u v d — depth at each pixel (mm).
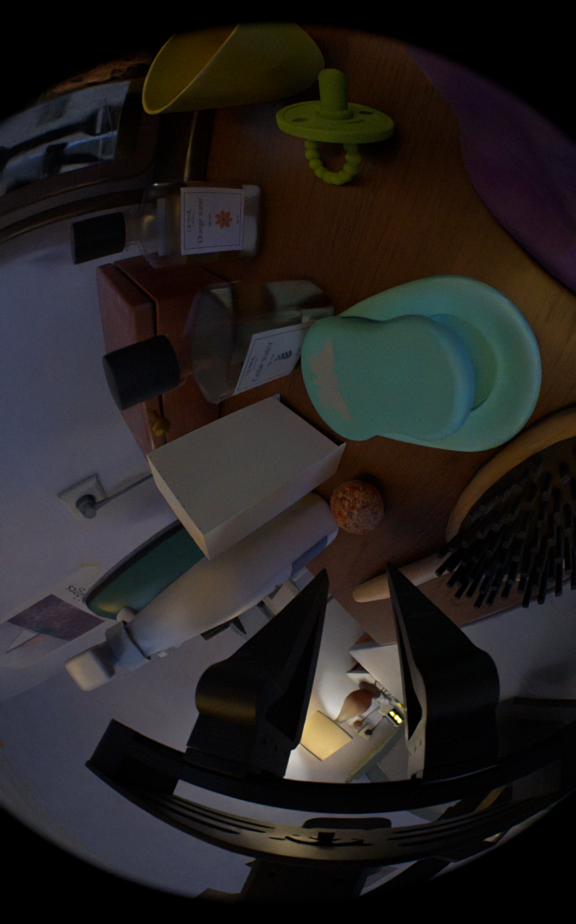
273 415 184
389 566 110
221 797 676
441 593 159
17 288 168
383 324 80
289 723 77
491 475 95
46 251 166
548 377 69
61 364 275
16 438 279
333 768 853
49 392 285
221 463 152
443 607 162
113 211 185
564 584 98
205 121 91
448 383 67
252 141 96
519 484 69
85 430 369
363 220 94
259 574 173
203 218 107
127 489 474
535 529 76
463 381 63
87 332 275
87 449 394
